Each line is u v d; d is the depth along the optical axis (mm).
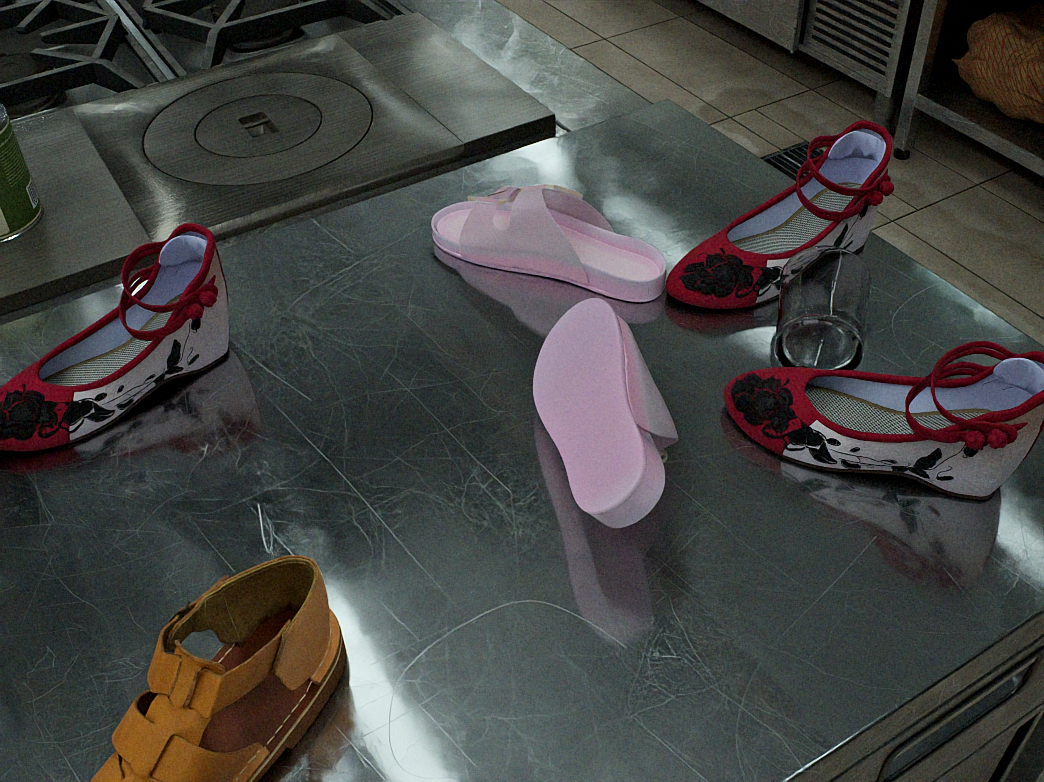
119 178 1195
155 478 863
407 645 739
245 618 712
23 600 776
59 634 753
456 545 803
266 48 1581
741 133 2979
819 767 673
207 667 606
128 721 620
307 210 1167
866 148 1034
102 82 1399
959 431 771
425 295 1030
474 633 745
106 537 818
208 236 914
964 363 816
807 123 3011
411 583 778
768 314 993
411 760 675
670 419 836
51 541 817
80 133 1276
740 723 687
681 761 669
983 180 2770
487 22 1510
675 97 3145
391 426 899
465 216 1113
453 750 680
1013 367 785
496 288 1035
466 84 1333
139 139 1259
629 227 1104
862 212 1016
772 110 3072
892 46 2727
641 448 736
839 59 2906
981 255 2528
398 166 1196
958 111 2639
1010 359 782
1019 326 2331
